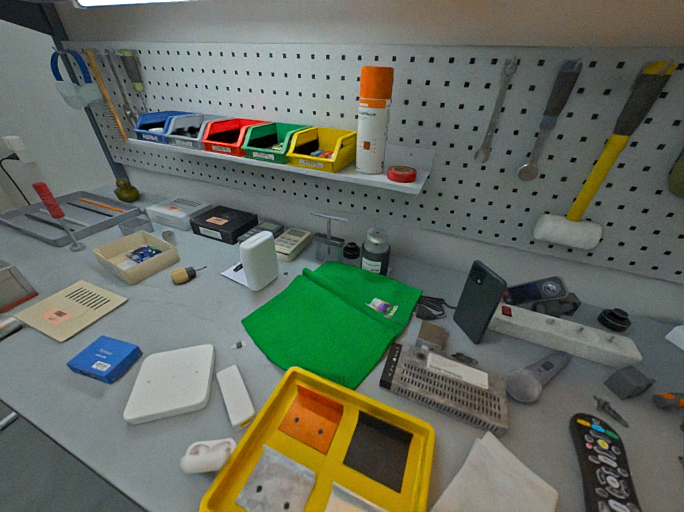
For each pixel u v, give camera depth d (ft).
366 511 1.057
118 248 2.397
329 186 2.518
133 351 1.548
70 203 3.185
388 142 2.111
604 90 1.515
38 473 3.446
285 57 2.085
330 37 1.992
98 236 2.677
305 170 1.933
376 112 1.734
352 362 1.601
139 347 1.654
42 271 2.209
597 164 1.594
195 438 1.262
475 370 1.490
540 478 1.156
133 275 2.091
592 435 1.260
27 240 2.574
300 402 1.393
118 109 3.075
